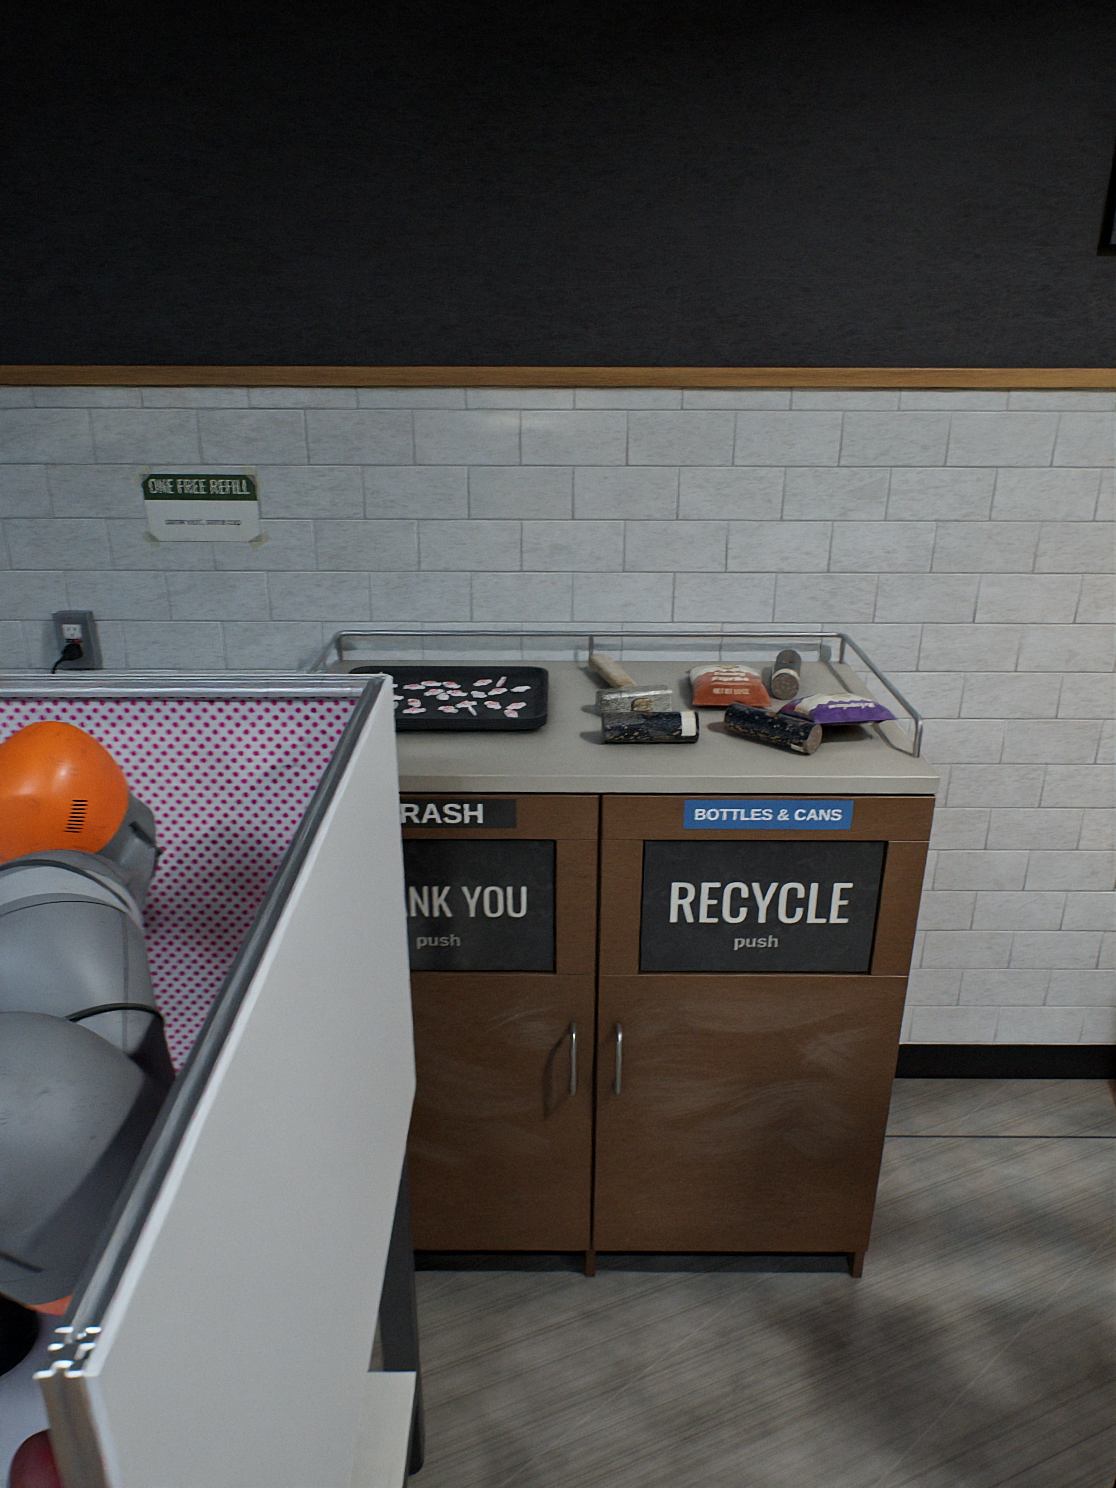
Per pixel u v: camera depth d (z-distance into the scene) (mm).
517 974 1761
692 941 1742
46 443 2026
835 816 1650
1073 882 2376
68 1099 586
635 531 2086
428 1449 1732
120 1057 642
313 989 827
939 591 2129
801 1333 1930
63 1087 587
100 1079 609
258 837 1330
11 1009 716
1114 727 2237
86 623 2129
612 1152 1900
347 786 970
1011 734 2244
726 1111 1865
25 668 2197
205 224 1885
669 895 1710
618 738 1728
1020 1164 2315
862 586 2126
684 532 2086
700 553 2102
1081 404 1995
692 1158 1905
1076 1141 2380
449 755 1697
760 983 1765
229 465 2043
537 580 2123
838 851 1679
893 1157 2333
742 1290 2015
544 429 2014
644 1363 1874
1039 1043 2540
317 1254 840
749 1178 1922
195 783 1301
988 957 2450
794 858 1684
